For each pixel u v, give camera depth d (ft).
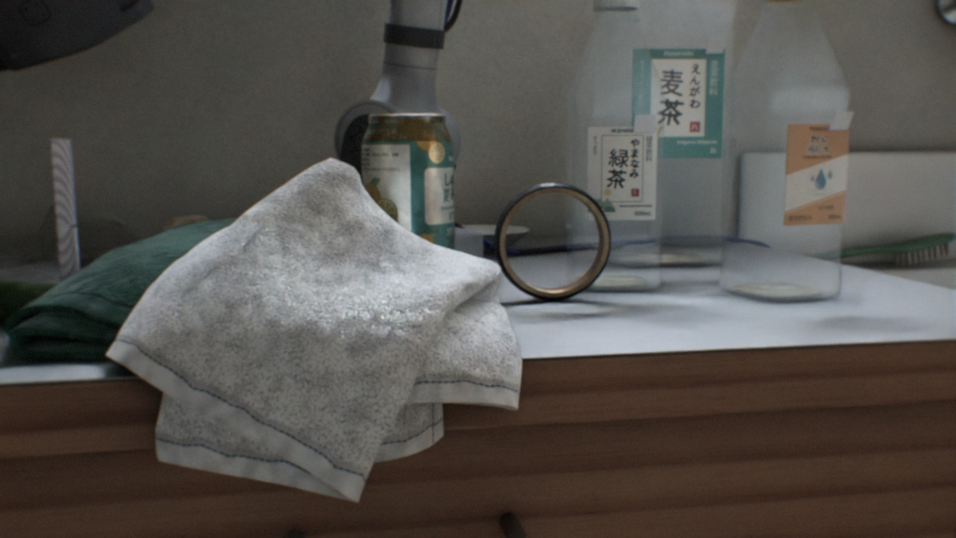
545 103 3.223
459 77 3.158
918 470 1.689
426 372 1.292
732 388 1.476
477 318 1.423
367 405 1.228
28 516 1.423
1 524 1.417
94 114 2.971
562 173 3.267
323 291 1.355
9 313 1.650
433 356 1.308
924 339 1.529
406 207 2.028
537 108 3.220
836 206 1.862
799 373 1.494
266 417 1.241
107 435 1.315
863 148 3.456
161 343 1.296
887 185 3.422
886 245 3.361
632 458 1.587
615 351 1.450
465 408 1.403
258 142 3.071
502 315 1.476
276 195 1.491
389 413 1.227
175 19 2.975
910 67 3.446
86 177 2.992
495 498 1.553
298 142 3.093
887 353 1.517
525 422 1.423
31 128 2.944
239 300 1.322
